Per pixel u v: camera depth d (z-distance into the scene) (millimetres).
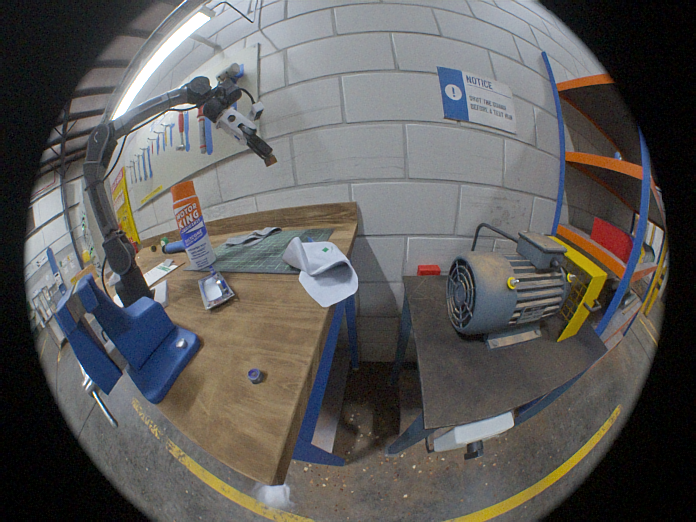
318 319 242
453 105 406
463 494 224
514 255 302
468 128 439
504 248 610
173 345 168
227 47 317
